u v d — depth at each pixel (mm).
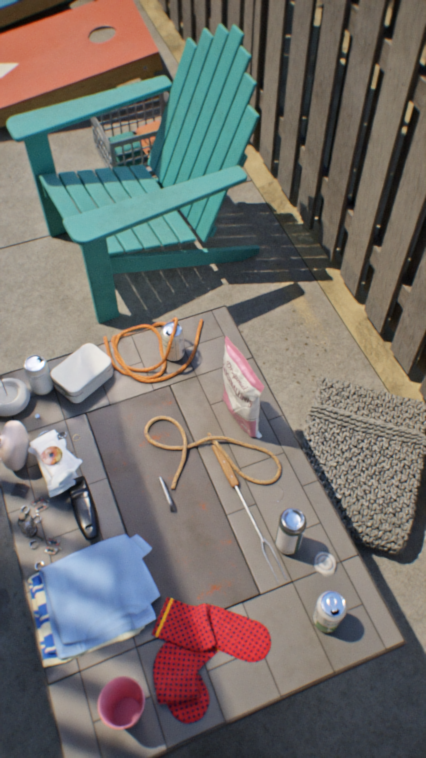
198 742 2060
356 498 2342
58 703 1553
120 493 1834
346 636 1630
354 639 1626
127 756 1495
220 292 3056
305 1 2639
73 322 2961
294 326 2945
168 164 3066
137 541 1753
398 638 1628
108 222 2500
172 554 1739
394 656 2193
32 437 1934
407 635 2229
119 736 1516
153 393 2013
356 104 2508
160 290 3063
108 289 2815
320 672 1586
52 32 3810
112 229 2480
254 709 1543
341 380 2706
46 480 1809
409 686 2145
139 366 2071
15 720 2097
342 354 2860
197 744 2058
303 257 3175
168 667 1589
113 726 1419
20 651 2206
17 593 2308
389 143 2382
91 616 1646
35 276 3111
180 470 1861
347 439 2475
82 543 1759
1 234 3260
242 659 1599
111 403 1997
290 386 2771
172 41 4170
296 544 1676
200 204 2902
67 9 4358
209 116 2782
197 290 3063
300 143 3089
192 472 1868
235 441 1909
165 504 1816
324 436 2479
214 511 1804
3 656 2198
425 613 2268
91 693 1563
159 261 2895
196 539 1761
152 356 2092
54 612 1634
